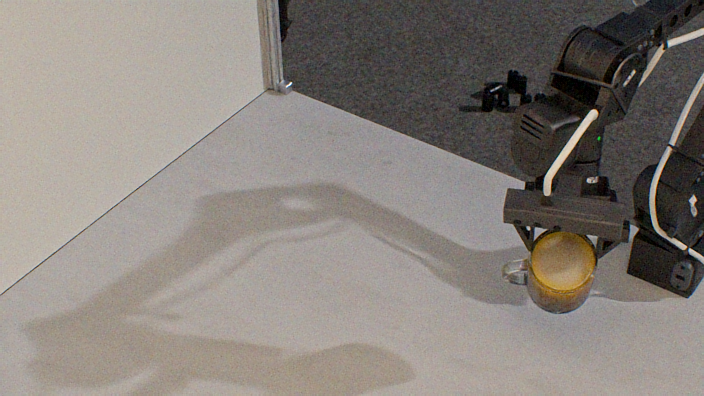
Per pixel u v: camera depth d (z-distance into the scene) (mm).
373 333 1535
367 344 1520
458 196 1752
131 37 1641
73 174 1644
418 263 1639
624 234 1270
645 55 1226
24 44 1470
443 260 1643
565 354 1498
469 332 1533
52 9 1490
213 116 1881
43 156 1578
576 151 1226
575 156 1229
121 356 1510
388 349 1512
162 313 1571
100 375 1485
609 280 1604
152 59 1699
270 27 1896
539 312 1559
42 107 1541
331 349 1514
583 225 1176
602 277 1609
